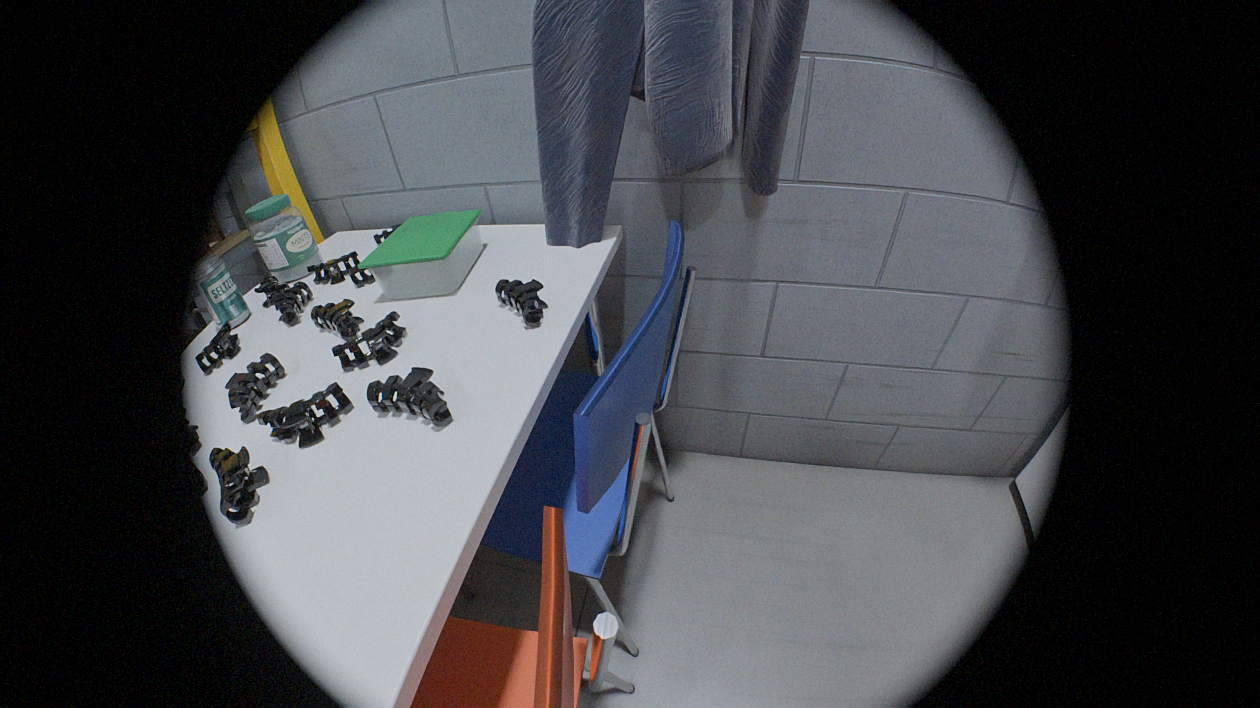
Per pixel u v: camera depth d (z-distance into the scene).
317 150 0.775
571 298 0.545
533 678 0.433
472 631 0.478
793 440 1.097
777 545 0.975
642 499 1.106
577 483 0.363
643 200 0.739
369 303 0.579
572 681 0.267
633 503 0.449
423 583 0.260
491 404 0.394
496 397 0.402
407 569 0.268
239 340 0.533
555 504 0.619
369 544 0.283
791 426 1.061
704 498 1.095
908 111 0.548
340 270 0.650
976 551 0.886
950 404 0.905
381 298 0.588
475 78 0.641
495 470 0.333
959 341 0.790
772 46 0.456
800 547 0.965
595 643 0.242
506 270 0.626
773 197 0.688
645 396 0.445
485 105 0.671
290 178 0.773
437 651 0.459
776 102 0.502
